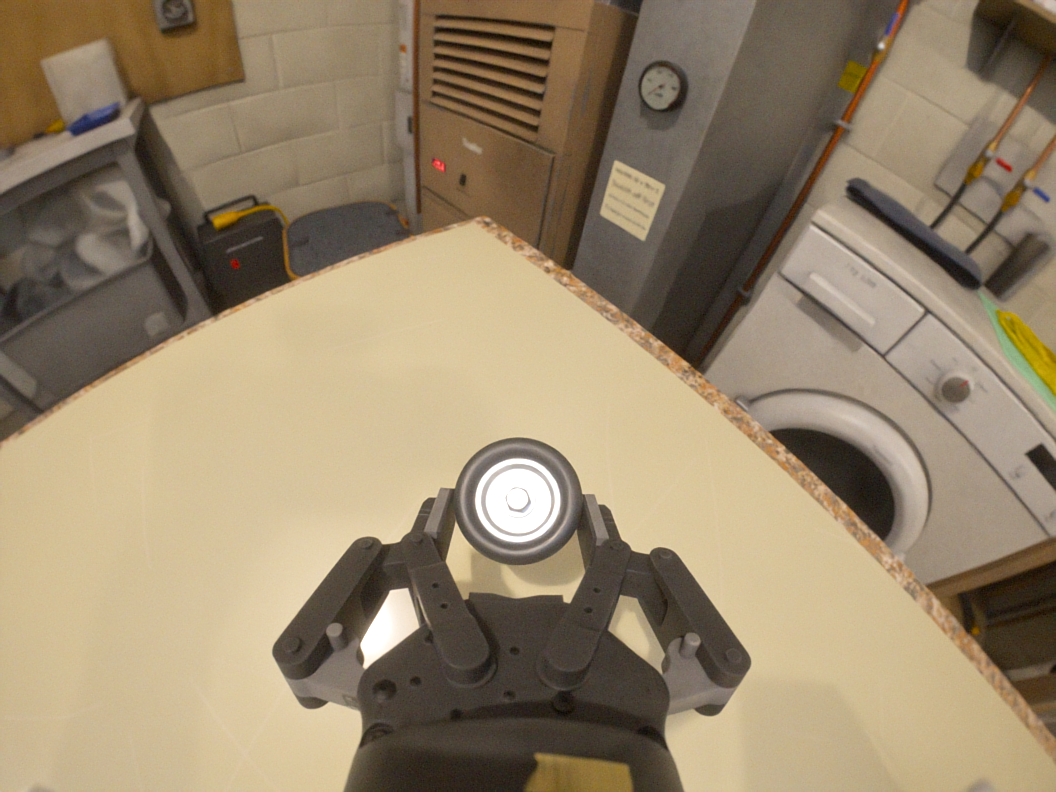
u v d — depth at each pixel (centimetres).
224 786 11.2
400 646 8.8
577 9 40.5
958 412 37.8
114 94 57.8
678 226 60.3
